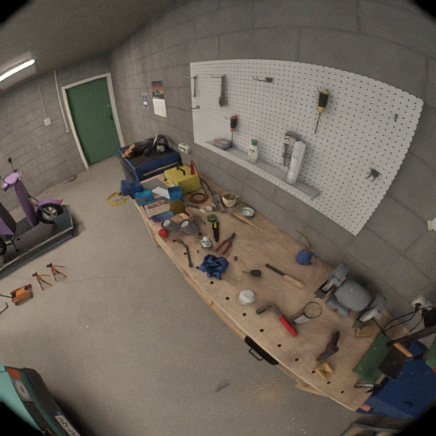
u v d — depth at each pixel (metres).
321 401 0.772
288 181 0.858
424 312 0.444
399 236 0.576
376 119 0.451
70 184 3.162
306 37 0.433
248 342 1.167
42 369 0.737
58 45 0.764
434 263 0.434
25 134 2.110
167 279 1.830
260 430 0.607
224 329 1.454
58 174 3.155
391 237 0.613
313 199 0.876
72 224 2.138
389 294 0.685
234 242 1.133
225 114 1.038
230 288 0.914
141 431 0.516
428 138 0.328
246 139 1.026
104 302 1.564
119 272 1.851
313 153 0.750
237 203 1.390
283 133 0.817
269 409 0.802
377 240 0.682
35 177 2.767
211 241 1.053
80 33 0.736
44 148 2.605
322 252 1.008
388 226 0.612
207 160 1.503
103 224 2.372
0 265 1.413
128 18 0.787
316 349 0.634
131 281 1.783
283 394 0.915
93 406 0.621
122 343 1.266
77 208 2.617
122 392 0.858
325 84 0.520
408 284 0.573
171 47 1.022
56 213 2.058
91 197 2.822
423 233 0.469
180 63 1.075
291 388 0.954
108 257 1.985
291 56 0.549
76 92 2.459
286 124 0.775
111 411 0.640
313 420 0.602
